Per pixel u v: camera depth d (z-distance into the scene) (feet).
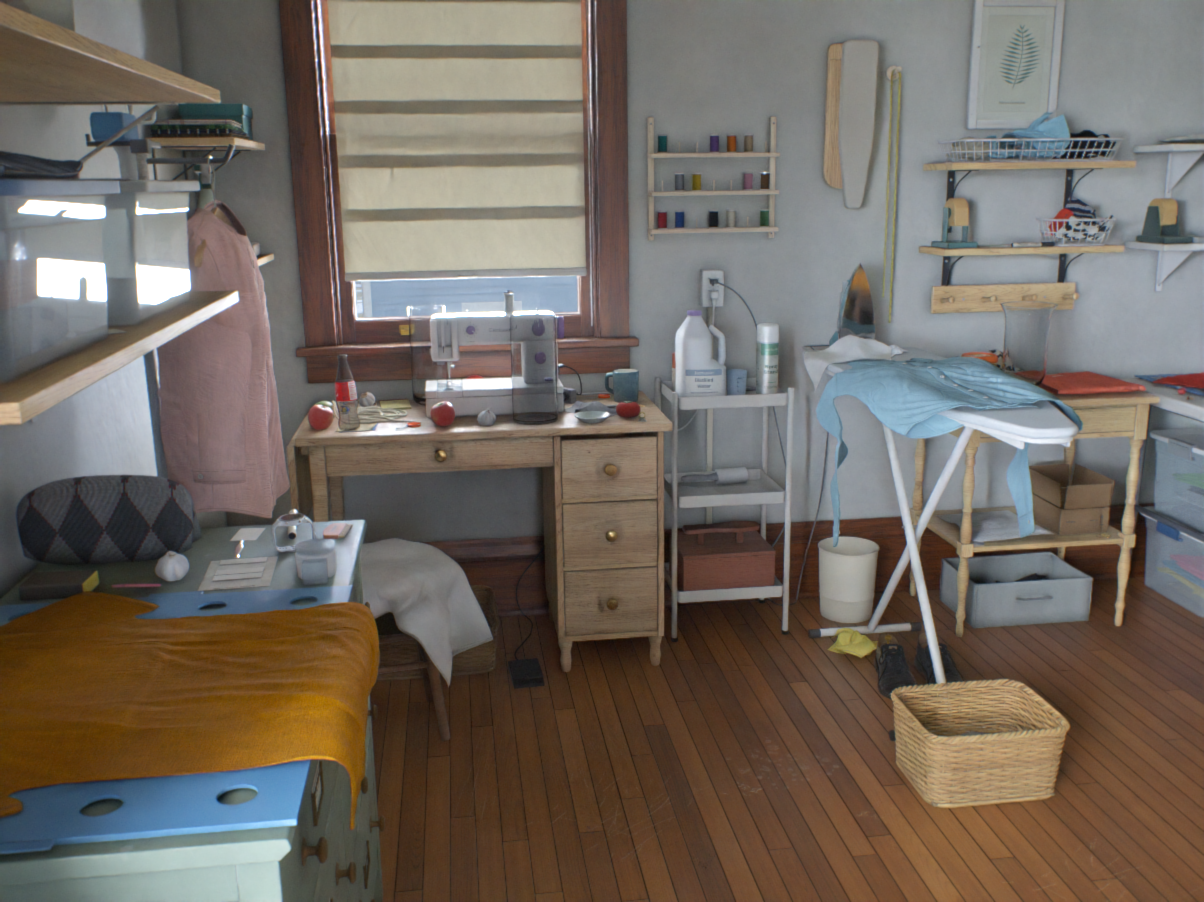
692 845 8.228
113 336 4.683
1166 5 12.113
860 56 11.351
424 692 10.757
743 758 9.456
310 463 10.311
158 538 6.347
